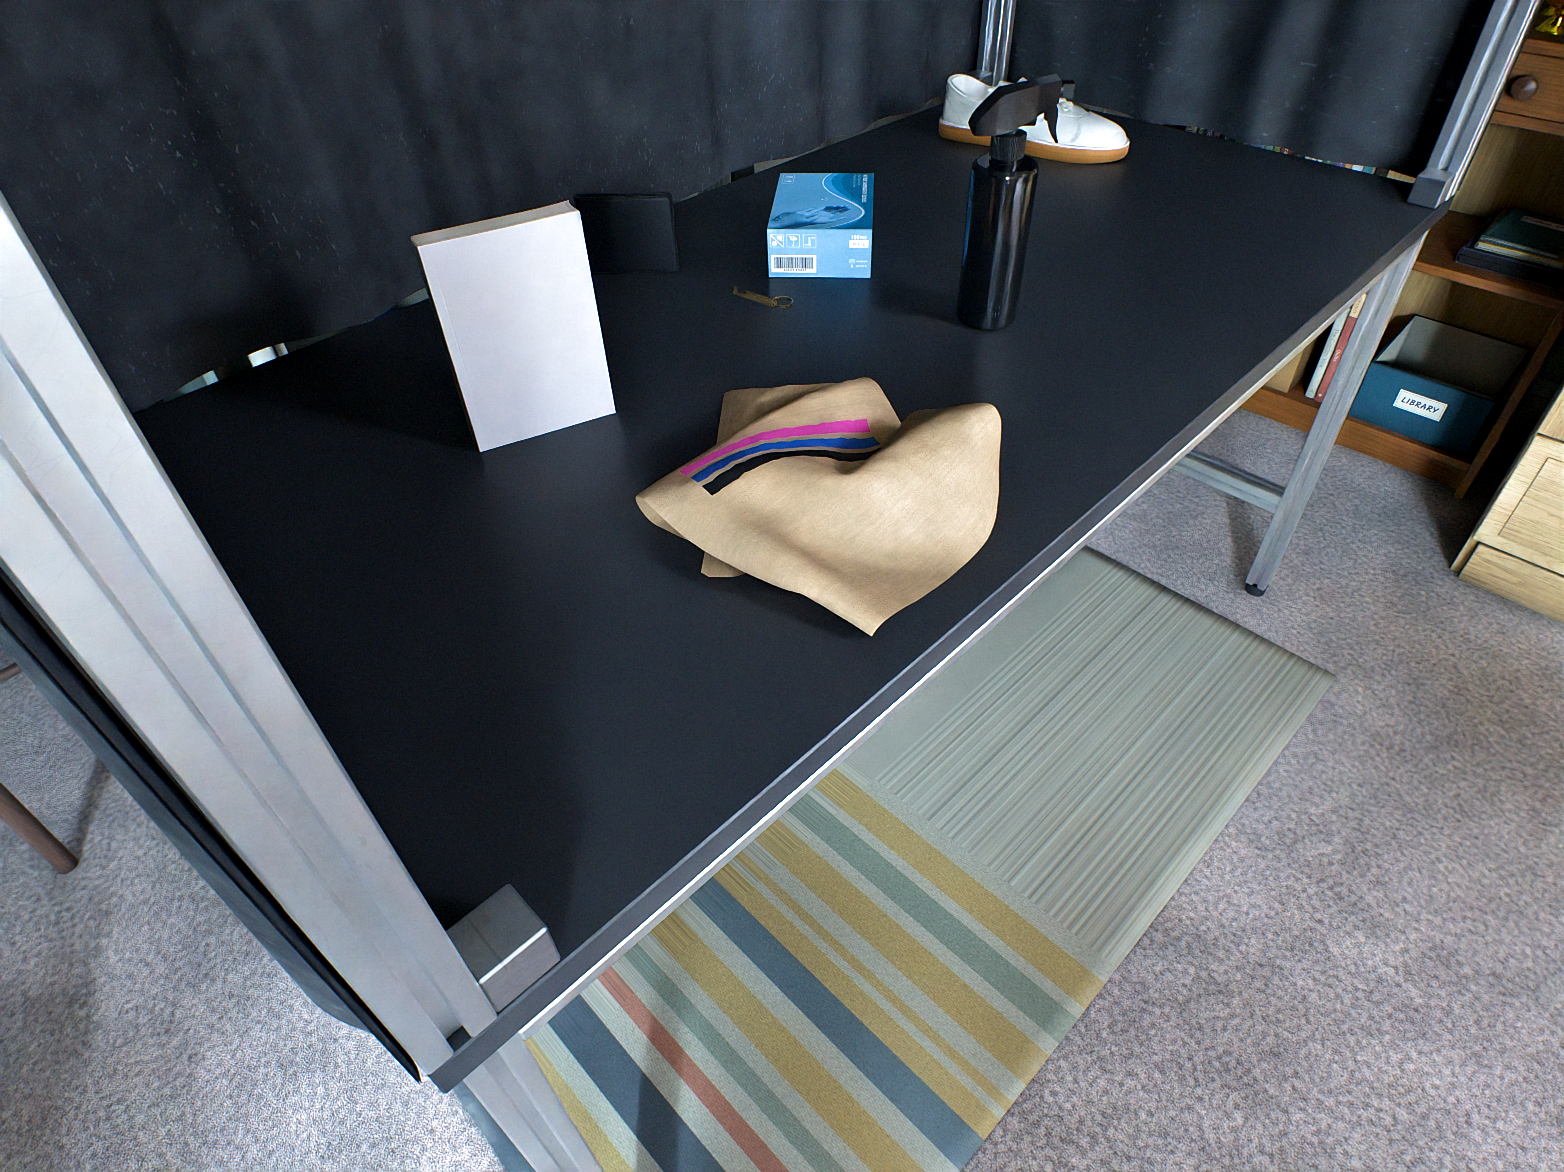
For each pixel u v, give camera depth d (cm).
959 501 69.7
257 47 81.4
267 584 69.2
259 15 80.4
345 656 63.4
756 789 54.5
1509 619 161.2
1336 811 134.1
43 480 21.0
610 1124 106.5
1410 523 181.1
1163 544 178.8
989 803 136.9
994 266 89.3
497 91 100.9
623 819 53.2
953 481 69.7
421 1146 105.5
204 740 26.3
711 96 121.0
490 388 77.9
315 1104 109.1
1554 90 143.8
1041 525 71.4
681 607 66.0
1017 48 152.2
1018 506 73.2
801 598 66.2
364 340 97.3
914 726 147.9
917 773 141.2
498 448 81.5
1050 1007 114.7
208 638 24.9
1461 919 121.3
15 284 18.2
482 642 64.0
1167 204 117.8
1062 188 122.7
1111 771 140.3
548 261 73.5
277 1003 118.3
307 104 86.7
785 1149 104.0
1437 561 172.8
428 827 53.2
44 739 151.6
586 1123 106.6
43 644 22.5
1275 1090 106.9
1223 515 184.7
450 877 50.8
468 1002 42.5
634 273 107.1
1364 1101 105.6
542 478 78.0
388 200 98.4
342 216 93.7
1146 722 146.9
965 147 135.8
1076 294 99.8
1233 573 172.2
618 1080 110.1
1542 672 152.0
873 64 139.5
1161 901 124.6
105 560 22.8
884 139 139.5
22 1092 110.6
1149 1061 109.9
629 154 116.3
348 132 91.9
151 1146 106.0
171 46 77.9
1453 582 168.5
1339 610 164.2
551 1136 60.3
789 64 126.2
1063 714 148.7
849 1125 105.7
